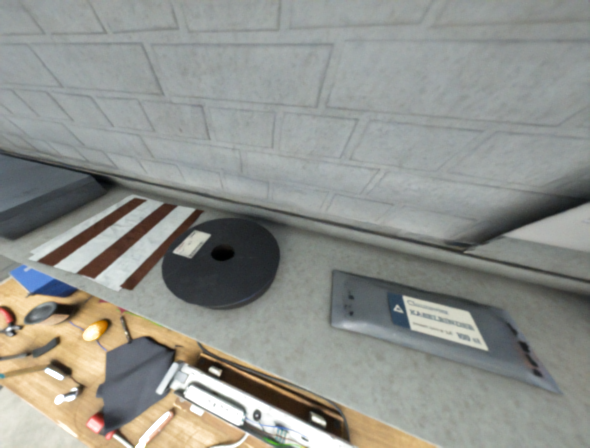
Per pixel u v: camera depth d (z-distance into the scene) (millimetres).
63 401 540
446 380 191
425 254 305
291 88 195
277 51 172
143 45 208
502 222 253
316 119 214
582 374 197
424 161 215
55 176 395
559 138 162
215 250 254
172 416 515
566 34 120
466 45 135
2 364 602
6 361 609
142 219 374
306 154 262
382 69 160
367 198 295
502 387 188
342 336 221
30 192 346
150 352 627
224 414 490
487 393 184
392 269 295
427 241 332
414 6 128
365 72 165
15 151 611
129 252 309
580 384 191
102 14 195
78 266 287
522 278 278
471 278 285
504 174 199
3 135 532
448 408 176
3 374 490
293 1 145
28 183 371
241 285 206
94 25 204
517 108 154
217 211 401
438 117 178
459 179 222
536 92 143
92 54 234
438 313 227
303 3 143
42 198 343
